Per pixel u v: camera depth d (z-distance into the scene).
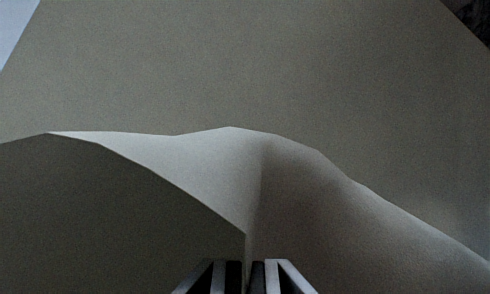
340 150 0.310
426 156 0.330
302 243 0.147
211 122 0.287
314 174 0.148
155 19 0.281
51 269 0.157
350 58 0.303
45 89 0.274
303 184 0.146
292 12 0.292
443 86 0.328
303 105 0.299
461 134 0.337
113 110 0.279
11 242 0.142
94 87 0.277
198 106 0.286
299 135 0.300
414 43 0.314
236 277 0.130
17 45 0.272
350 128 0.310
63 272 0.161
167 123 0.283
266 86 0.293
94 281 0.170
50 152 0.125
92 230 0.152
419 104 0.323
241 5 0.287
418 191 0.329
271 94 0.294
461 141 0.338
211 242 0.181
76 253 0.157
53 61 0.274
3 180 0.125
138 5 0.279
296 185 0.145
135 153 0.120
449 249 0.171
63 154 0.126
